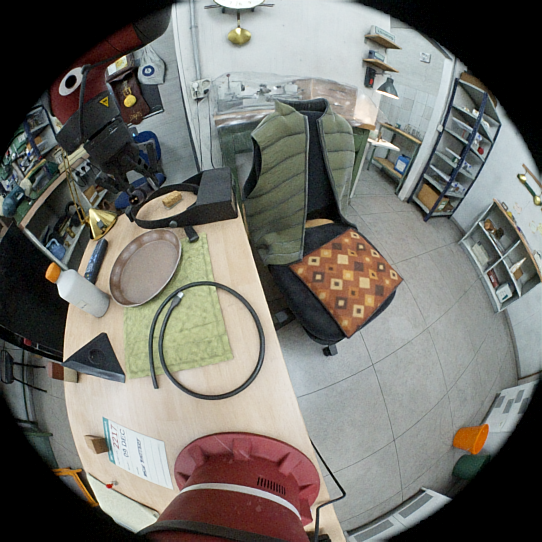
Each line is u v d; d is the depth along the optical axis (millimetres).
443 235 1422
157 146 1012
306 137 395
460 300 987
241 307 261
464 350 751
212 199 318
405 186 1551
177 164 1489
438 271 1158
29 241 261
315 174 519
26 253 246
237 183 723
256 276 288
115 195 1238
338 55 364
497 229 809
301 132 378
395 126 1348
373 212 1529
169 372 201
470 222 1273
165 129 1098
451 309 957
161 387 194
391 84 367
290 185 505
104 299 248
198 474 95
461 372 664
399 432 573
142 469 106
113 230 378
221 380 206
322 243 692
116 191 221
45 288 371
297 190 529
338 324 512
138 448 129
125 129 138
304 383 823
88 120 73
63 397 540
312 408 746
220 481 82
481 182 837
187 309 255
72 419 113
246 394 197
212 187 343
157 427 159
